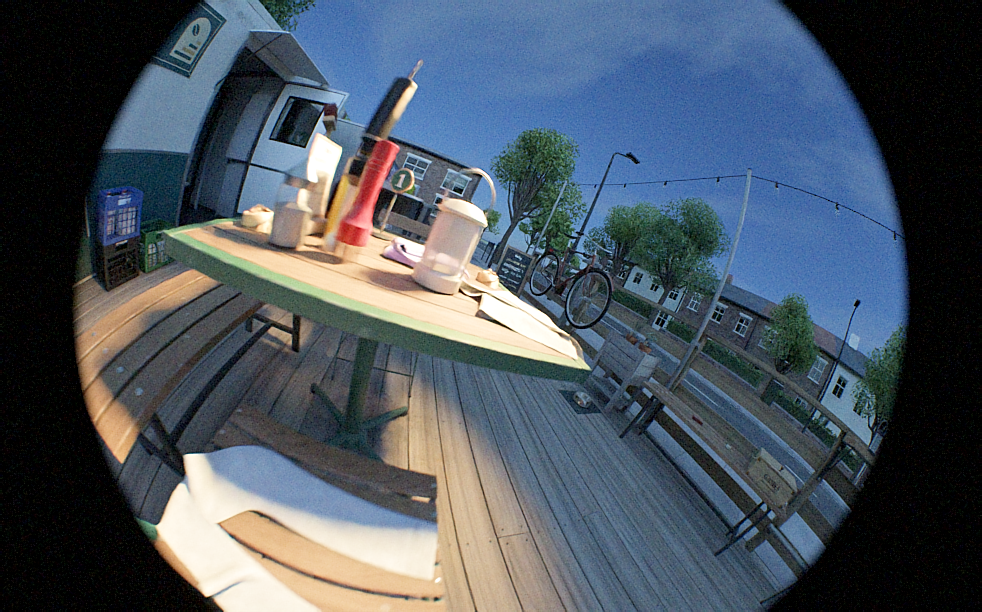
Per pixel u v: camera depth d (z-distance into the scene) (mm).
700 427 983
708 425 1055
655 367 1716
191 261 127
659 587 280
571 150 8189
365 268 352
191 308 275
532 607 284
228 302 397
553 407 1562
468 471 818
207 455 108
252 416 232
